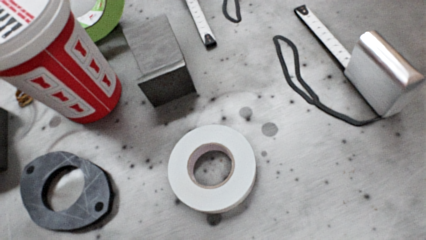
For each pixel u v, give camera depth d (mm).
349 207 214
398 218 205
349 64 251
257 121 262
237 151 236
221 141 243
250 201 229
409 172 218
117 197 252
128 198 249
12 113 323
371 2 305
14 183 278
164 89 271
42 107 319
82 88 251
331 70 274
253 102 273
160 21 289
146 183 253
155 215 238
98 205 242
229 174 243
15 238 251
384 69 211
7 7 210
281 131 253
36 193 259
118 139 280
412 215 204
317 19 300
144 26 289
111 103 293
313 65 280
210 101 282
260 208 225
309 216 216
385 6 299
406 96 209
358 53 232
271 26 315
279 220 219
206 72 301
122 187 255
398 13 292
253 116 266
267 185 233
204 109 279
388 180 218
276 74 283
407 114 240
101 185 251
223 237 220
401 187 214
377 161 226
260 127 259
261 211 224
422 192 210
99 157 275
